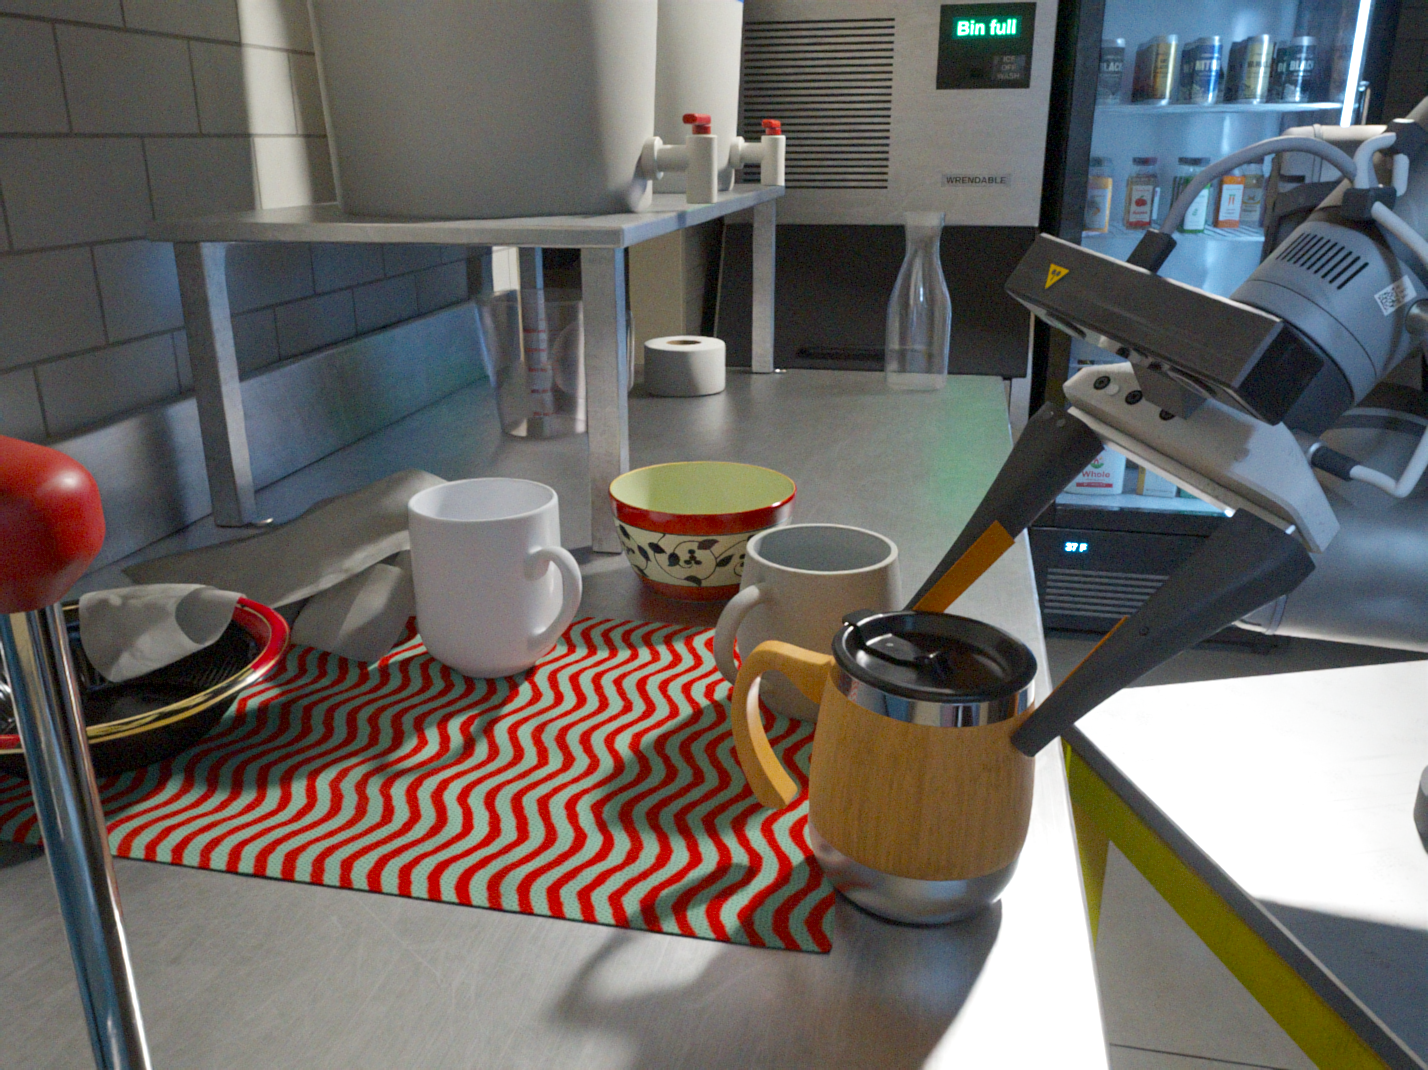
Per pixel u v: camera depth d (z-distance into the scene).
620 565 0.844
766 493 0.834
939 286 2.711
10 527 0.244
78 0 0.818
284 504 0.991
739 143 1.280
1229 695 0.792
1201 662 2.766
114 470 0.848
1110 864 2.000
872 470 1.082
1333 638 0.603
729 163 1.288
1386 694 0.792
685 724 0.612
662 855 0.500
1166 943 1.804
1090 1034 0.400
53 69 0.800
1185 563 0.415
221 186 0.990
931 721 0.419
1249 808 0.658
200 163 0.960
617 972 0.432
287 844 0.509
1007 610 0.760
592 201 0.892
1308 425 0.428
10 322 0.777
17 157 0.774
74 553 0.256
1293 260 0.433
